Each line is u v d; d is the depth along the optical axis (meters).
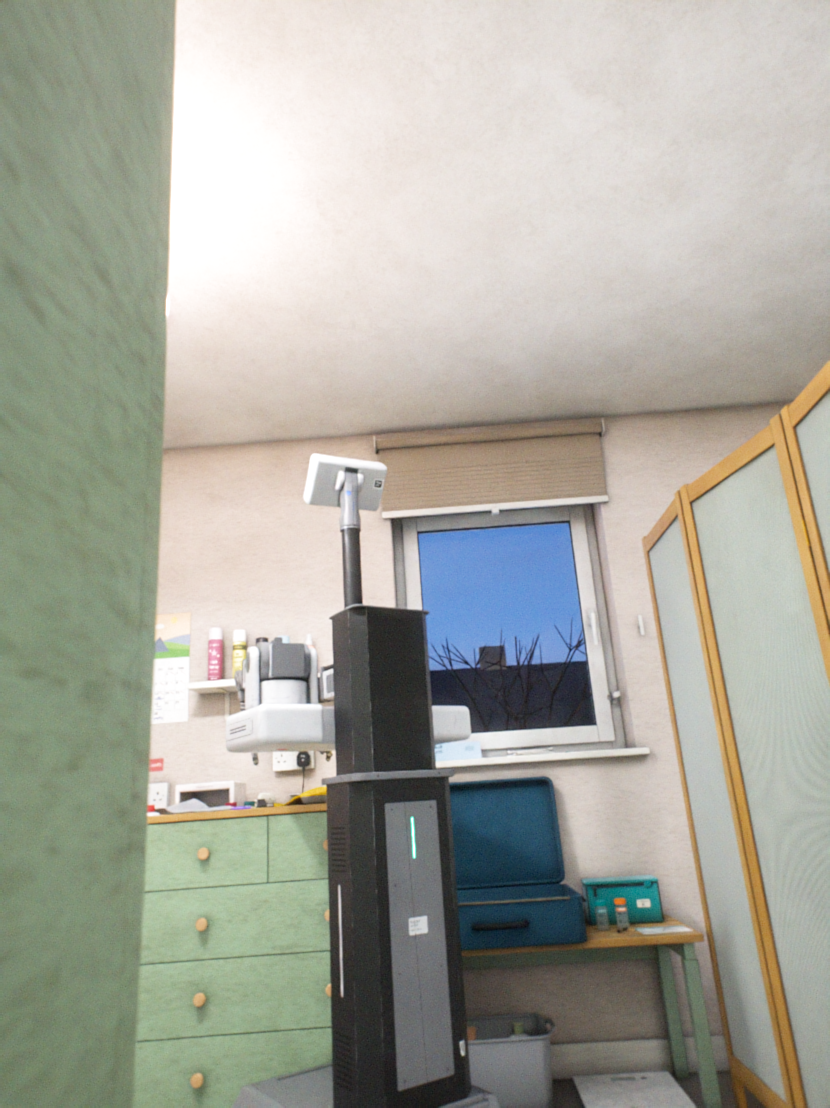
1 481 0.202
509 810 2.766
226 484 3.219
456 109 1.765
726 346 2.791
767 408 3.232
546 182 1.989
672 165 1.966
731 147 1.926
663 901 2.688
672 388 3.057
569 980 2.626
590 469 3.157
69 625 0.233
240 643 2.940
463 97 1.737
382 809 1.715
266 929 2.305
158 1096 2.190
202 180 1.912
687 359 2.857
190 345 2.567
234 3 1.510
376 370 2.785
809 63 1.722
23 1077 0.195
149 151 0.340
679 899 2.688
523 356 2.761
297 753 2.848
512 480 3.157
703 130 1.871
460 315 2.503
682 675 2.382
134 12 0.336
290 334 2.543
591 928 2.493
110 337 0.280
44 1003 0.206
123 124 0.311
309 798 2.441
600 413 3.217
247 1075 2.197
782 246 2.293
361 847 1.686
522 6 1.552
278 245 2.143
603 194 2.043
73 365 0.249
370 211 2.044
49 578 0.223
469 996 2.623
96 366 0.266
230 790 2.641
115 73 0.307
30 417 0.220
